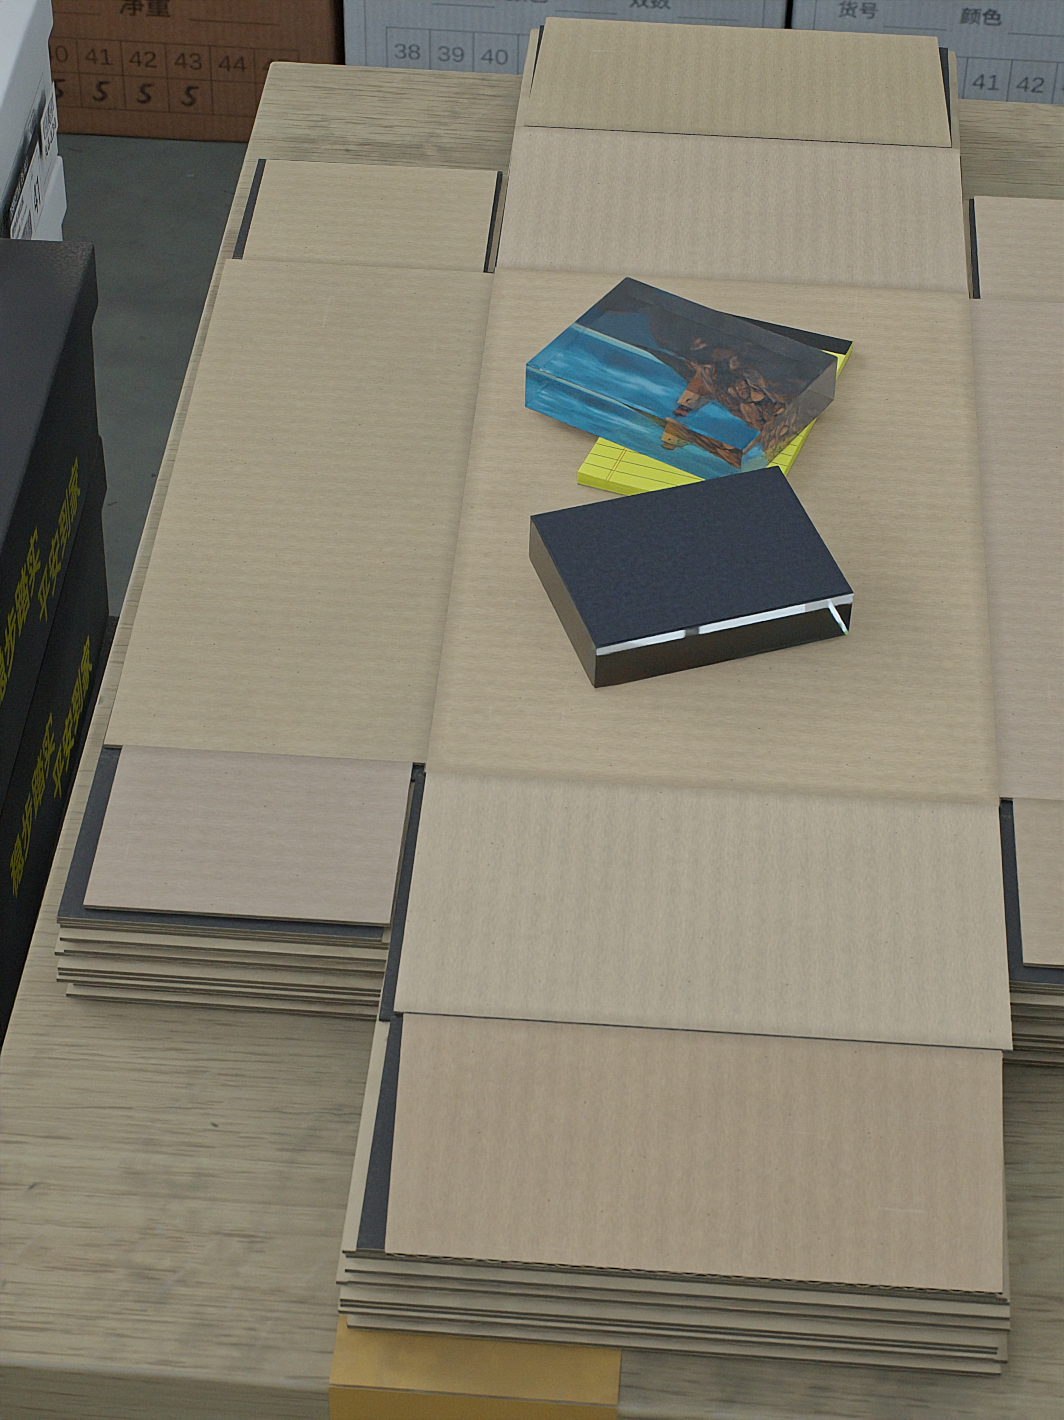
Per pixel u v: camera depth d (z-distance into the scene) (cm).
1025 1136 107.6
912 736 116.3
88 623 166.1
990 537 125.1
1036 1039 108.9
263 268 138.4
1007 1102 108.7
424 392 131.7
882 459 128.8
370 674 118.4
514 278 138.1
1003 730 116.6
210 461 128.0
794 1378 99.9
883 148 146.6
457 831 112.2
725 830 112.4
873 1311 98.9
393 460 128.2
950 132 148.1
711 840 112.0
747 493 122.5
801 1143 101.7
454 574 122.9
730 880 110.6
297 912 109.0
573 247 140.0
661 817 112.9
